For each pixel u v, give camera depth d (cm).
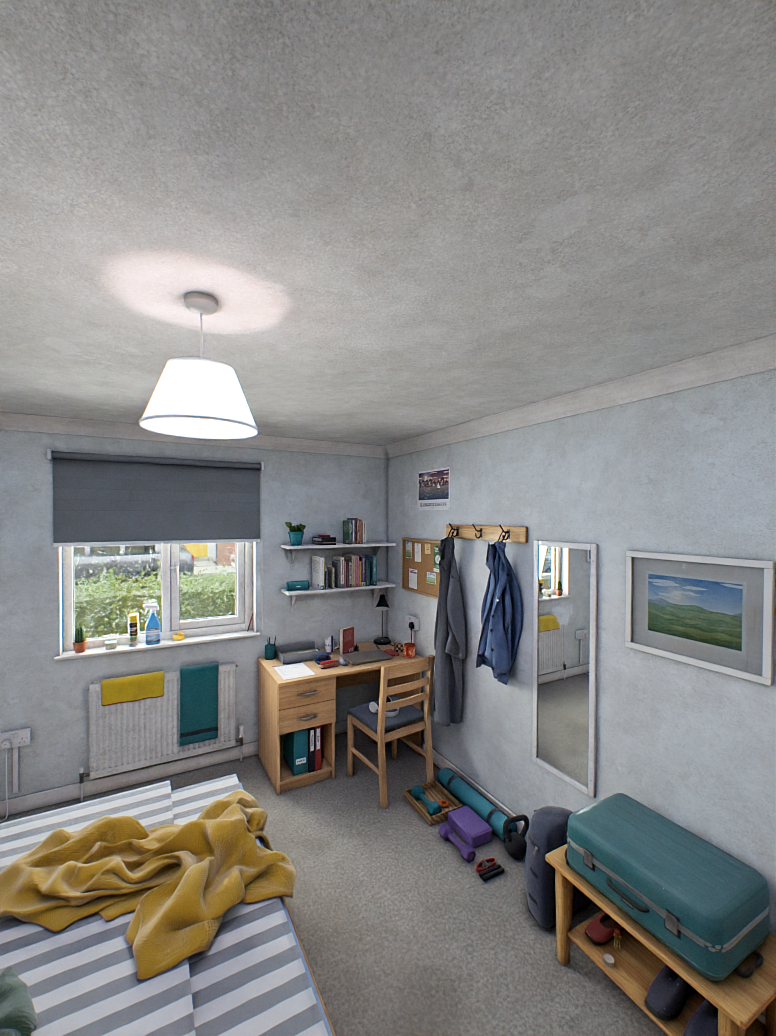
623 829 168.1
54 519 276.9
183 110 65.5
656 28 54.2
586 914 203.7
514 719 258.0
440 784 301.8
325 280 112.7
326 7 52.1
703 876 146.4
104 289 117.7
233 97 63.4
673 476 180.3
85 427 283.7
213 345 156.3
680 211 86.7
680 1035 144.2
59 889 139.8
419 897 212.4
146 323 138.5
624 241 96.2
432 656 296.6
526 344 154.2
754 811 156.7
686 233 93.4
